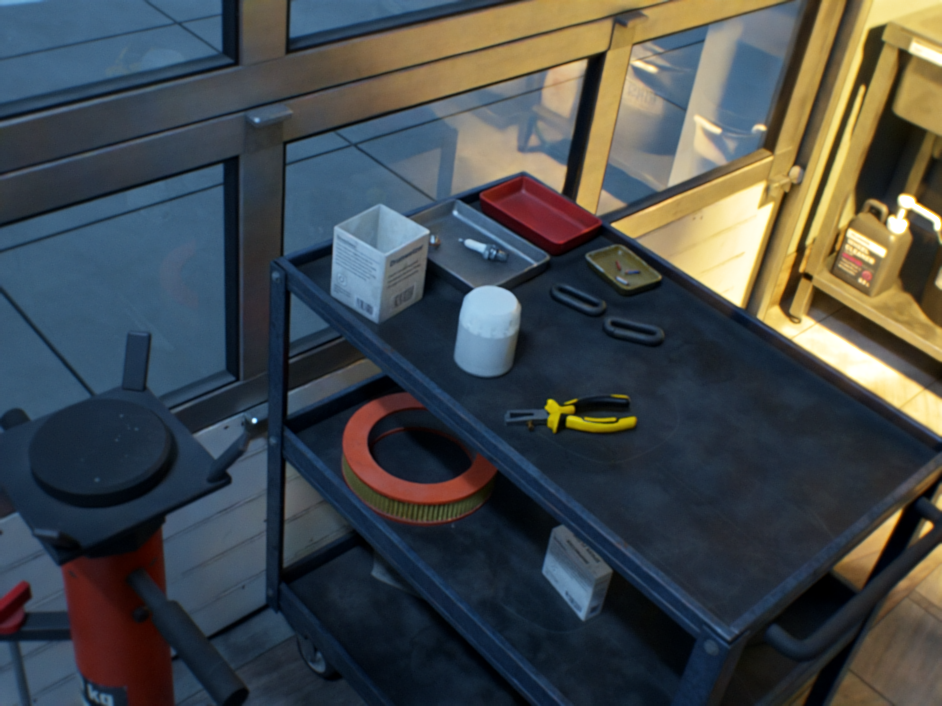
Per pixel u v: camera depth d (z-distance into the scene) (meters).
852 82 2.779
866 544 2.473
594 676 1.471
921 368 3.028
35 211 1.331
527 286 1.600
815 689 1.741
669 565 1.211
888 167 3.237
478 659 1.906
